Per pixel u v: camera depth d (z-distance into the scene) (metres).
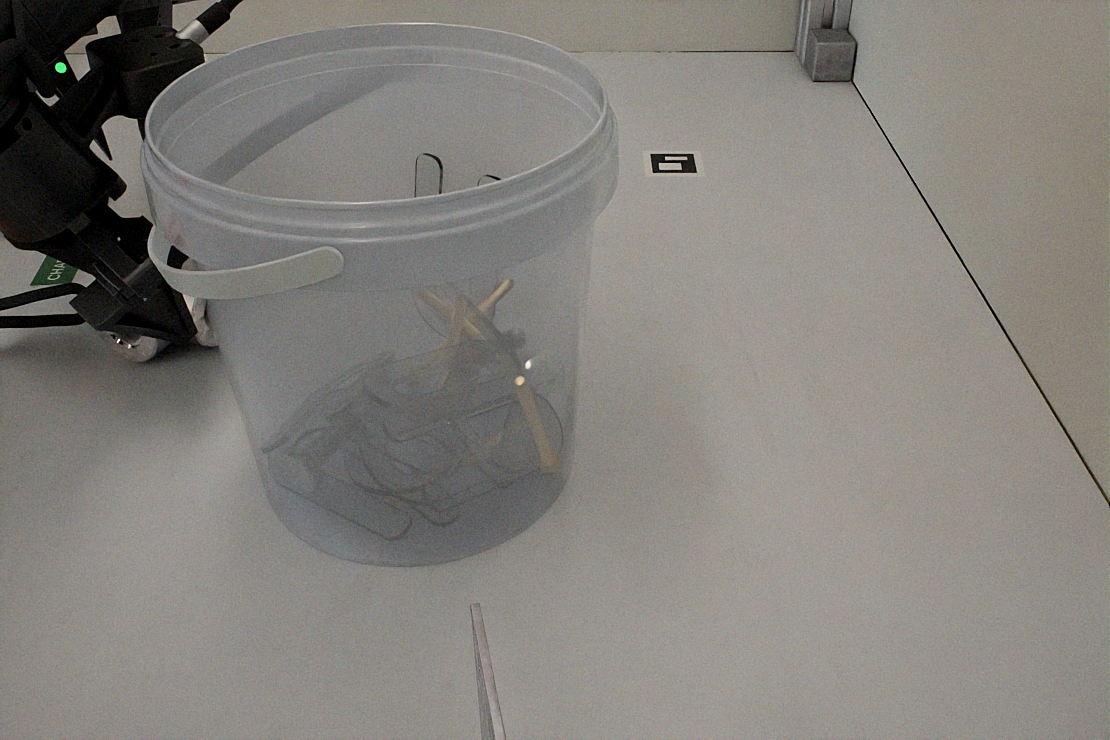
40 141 0.500
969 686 0.439
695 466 0.548
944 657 0.451
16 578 0.483
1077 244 0.558
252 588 0.479
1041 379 0.602
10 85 0.480
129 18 0.600
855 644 0.456
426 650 0.452
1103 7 0.529
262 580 0.483
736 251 0.726
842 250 0.728
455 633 0.460
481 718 0.294
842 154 0.852
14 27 0.461
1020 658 0.451
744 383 0.606
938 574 0.489
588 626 0.463
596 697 0.434
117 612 0.468
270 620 0.465
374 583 0.482
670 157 0.845
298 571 0.488
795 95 0.951
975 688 0.439
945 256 0.723
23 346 0.630
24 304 0.609
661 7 1.013
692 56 1.028
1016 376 0.613
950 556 0.498
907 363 0.622
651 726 0.423
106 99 0.527
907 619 0.468
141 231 0.526
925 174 0.788
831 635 0.460
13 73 0.476
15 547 0.499
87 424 0.572
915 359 0.626
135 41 0.548
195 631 0.459
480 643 0.267
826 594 0.479
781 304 0.673
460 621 0.465
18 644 0.453
